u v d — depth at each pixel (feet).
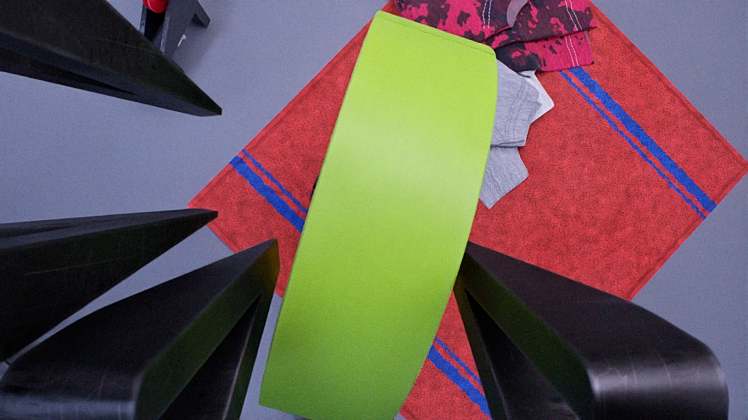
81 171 1.665
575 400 0.248
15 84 1.662
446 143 0.399
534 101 1.625
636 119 1.739
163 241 0.367
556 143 1.724
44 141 1.662
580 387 0.242
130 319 0.286
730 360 1.745
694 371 0.235
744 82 1.776
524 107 1.639
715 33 1.776
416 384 1.681
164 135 1.680
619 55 1.743
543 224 1.714
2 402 0.225
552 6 1.711
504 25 1.610
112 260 0.328
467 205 0.390
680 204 1.738
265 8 1.707
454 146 0.400
